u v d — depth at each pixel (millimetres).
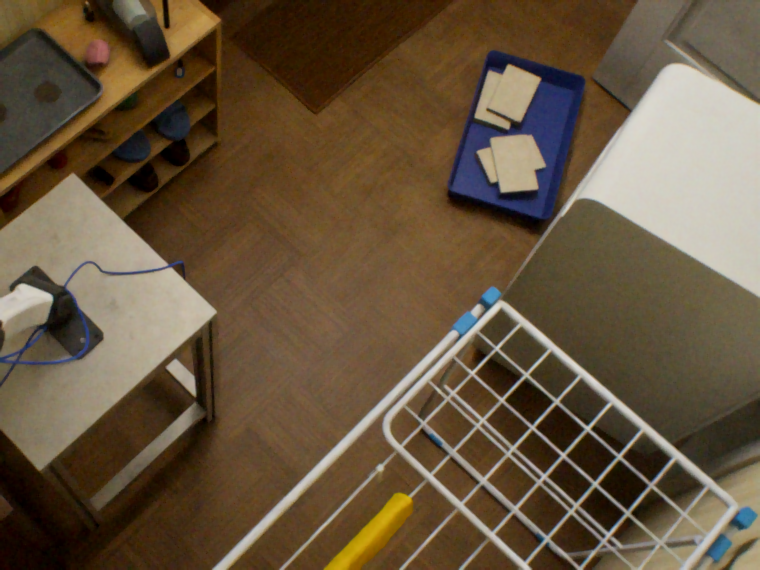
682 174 1780
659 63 2651
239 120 2825
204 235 2682
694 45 2527
